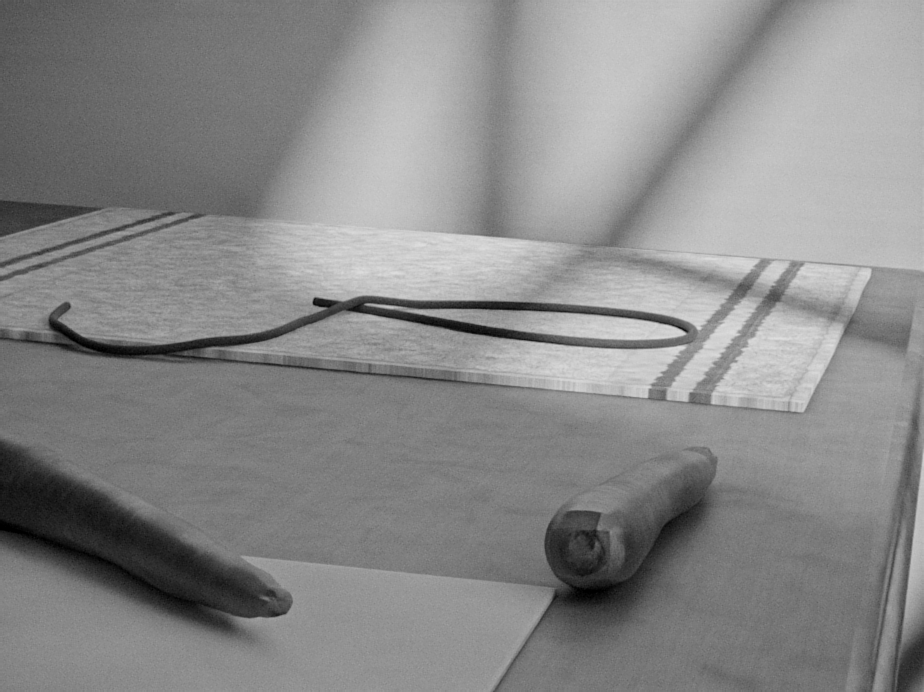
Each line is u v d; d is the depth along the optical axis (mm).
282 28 1561
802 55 1498
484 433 933
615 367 1059
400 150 1559
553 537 707
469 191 1554
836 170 1505
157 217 1475
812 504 845
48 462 739
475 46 1538
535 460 892
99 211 1490
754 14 1500
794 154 1509
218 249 1354
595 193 1538
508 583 721
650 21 1513
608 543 703
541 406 990
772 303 1259
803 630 693
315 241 1405
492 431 938
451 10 1537
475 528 790
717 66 1510
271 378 1020
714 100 1513
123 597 687
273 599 648
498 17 1532
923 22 1480
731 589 732
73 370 1016
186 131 1585
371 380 1026
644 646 671
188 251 1341
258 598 650
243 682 618
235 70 1572
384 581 717
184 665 629
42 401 952
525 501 829
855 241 1510
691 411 994
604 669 649
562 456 900
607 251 1423
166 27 1577
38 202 1614
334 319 1146
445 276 1296
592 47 1523
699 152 1520
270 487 831
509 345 1100
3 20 1598
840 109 1499
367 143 1562
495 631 672
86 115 1597
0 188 1618
